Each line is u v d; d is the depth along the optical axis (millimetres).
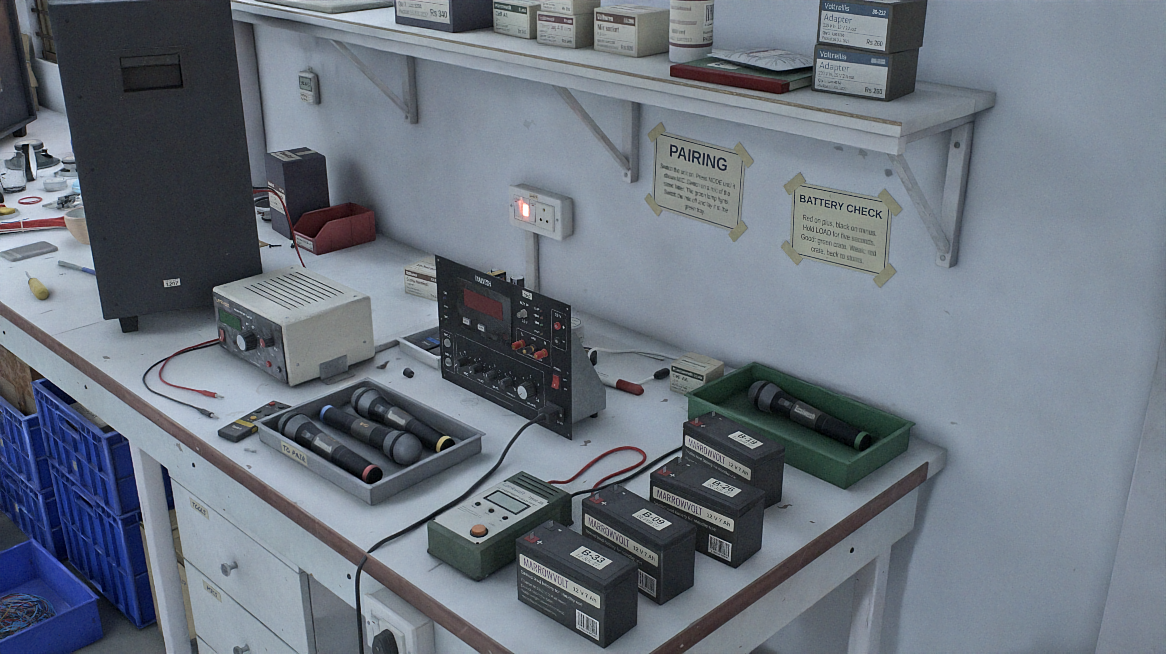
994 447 1822
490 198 2538
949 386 1849
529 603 1499
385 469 1818
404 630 1537
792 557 1606
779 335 2067
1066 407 1717
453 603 1509
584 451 1878
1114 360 1645
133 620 2780
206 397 2058
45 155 3540
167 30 2117
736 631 1575
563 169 2346
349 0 2419
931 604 1997
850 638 1976
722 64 1766
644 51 1915
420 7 2180
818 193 1921
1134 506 1621
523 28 2077
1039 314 1705
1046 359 1718
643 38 1904
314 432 1846
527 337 1916
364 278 2604
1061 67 1581
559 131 2322
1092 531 1744
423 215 2734
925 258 1814
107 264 2226
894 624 2068
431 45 2118
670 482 1609
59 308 2442
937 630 2003
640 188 2208
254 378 2129
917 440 1912
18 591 2905
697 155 2083
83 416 2785
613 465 1837
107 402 2209
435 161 2641
